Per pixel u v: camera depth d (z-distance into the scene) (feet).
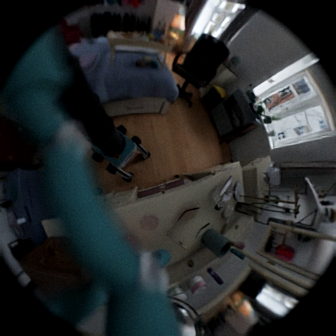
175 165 3.592
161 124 3.527
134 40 0.629
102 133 0.900
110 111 2.404
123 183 2.829
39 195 0.952
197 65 2.375
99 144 1.037
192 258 0.794
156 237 0.731
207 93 3.984
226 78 2.877
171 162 3.540
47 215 1.035
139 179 3.043
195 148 4.049
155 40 0.839
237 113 3.935
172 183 1.994
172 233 0.793
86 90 0.366
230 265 0.692
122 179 2.828
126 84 1.574
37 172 0.996
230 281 0.455
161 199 0.788
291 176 1.828
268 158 1.807
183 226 0.844
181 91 3.663
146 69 1.503
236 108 3.851
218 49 1.340
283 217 0.848
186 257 0.824
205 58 1.946
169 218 0.798
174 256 0.771
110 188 2.647
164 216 0.783
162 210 0.782
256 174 1.208
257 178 1.197
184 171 3.721
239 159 4.651
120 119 2.917
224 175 1.137
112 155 1.633
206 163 4.224
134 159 3.035
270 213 1.197
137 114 3.179
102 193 2.523
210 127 4.653
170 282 0.506
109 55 1.076
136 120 3.151
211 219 0.996
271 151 2.668
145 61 1.449
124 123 2.971
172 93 2.349
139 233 0.681
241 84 2.710
